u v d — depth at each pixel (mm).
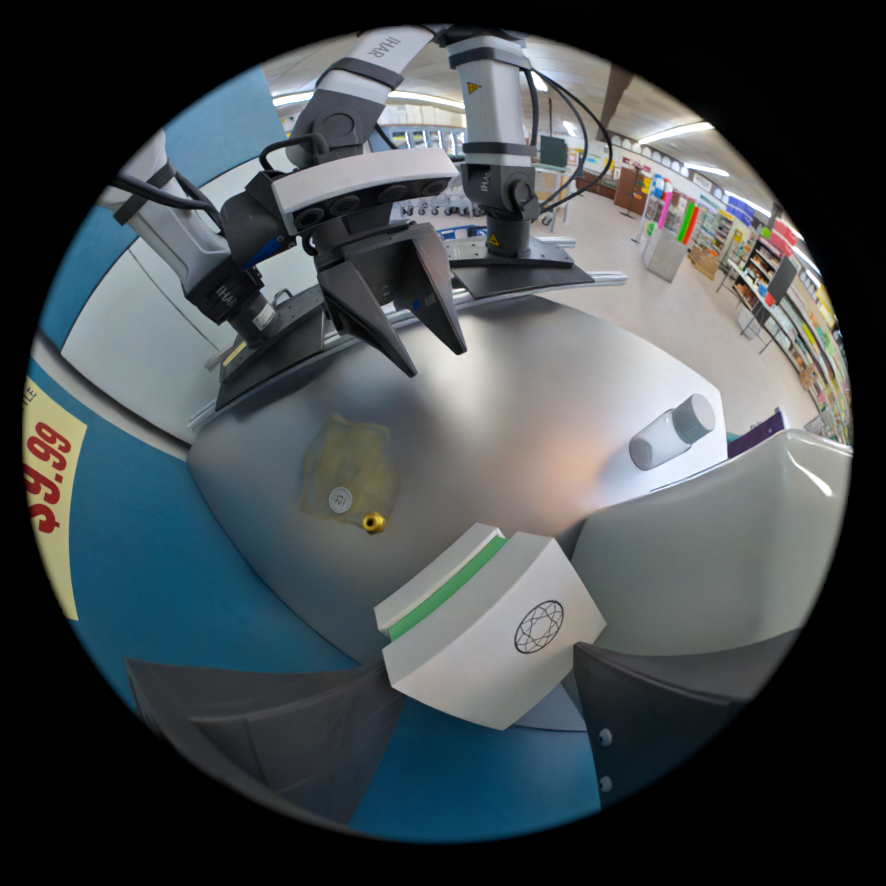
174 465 211
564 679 74
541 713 93
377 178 62
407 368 121
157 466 167
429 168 67
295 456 223
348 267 103
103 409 121
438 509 187
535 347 239
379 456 211
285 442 232
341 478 207
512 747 61
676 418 117
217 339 346
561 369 224
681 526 56
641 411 193
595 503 169
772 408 778
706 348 1197
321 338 253
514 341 245
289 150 64
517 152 117
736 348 1145
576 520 166
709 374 1097
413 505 190
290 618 148
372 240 105
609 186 3435
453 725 88
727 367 1085
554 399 211
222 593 114
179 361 279
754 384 945
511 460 195
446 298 121
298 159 75
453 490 191
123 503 75
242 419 259
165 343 232
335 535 187
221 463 236
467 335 256
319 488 206
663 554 60
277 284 417
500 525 175
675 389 196
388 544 179
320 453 221
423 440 212
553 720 85
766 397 846
